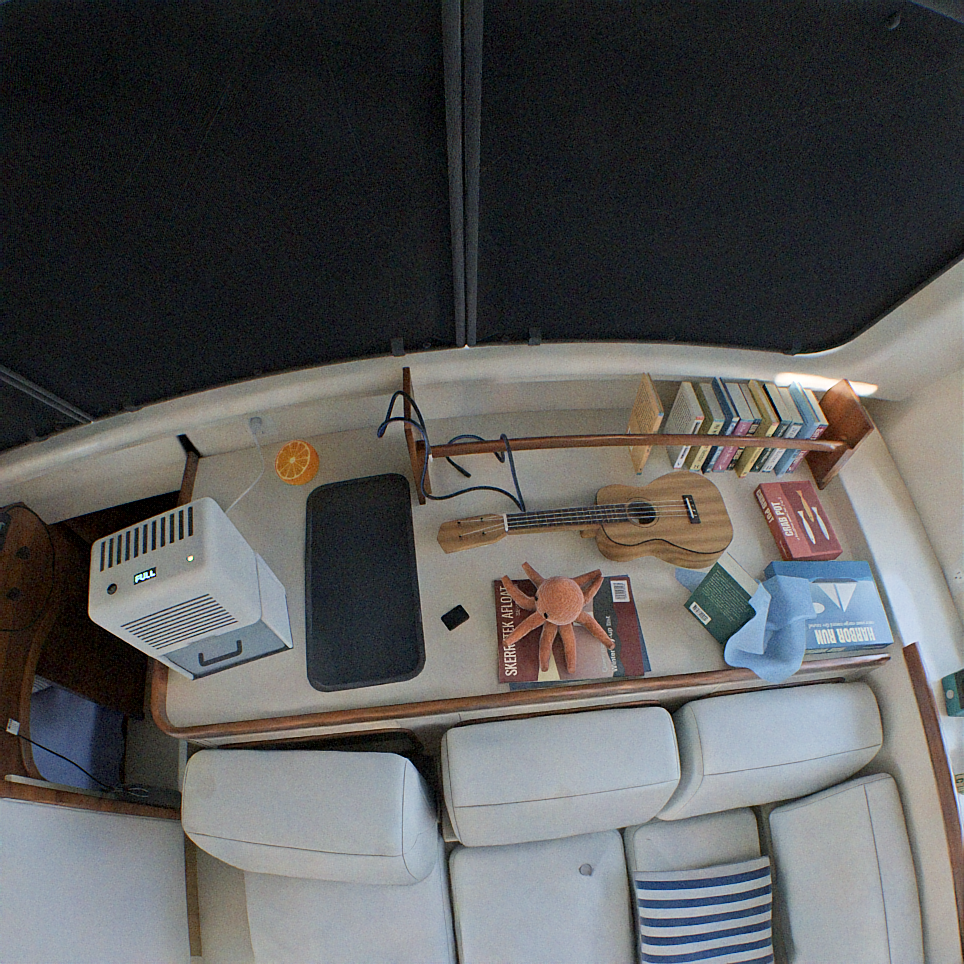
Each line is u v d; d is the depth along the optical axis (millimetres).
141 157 348
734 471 1105
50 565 1196
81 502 1144
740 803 1146
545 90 359
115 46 230
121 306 573
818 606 959
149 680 2059
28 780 1045
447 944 1241
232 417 923
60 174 330
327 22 261
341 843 885
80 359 659
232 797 900
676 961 1099
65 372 678
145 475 1120
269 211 481
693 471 1099
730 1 249
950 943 797
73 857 1060
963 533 903
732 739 964
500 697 919
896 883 884
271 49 275
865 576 982
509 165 466
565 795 945
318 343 817
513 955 1212
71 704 1744
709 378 965
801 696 993
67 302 523
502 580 976
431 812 1067
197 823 893
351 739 1323
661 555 1016
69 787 1197
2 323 506
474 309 779
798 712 977
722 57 307
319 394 911
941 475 931
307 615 987
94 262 471
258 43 266
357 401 1049
